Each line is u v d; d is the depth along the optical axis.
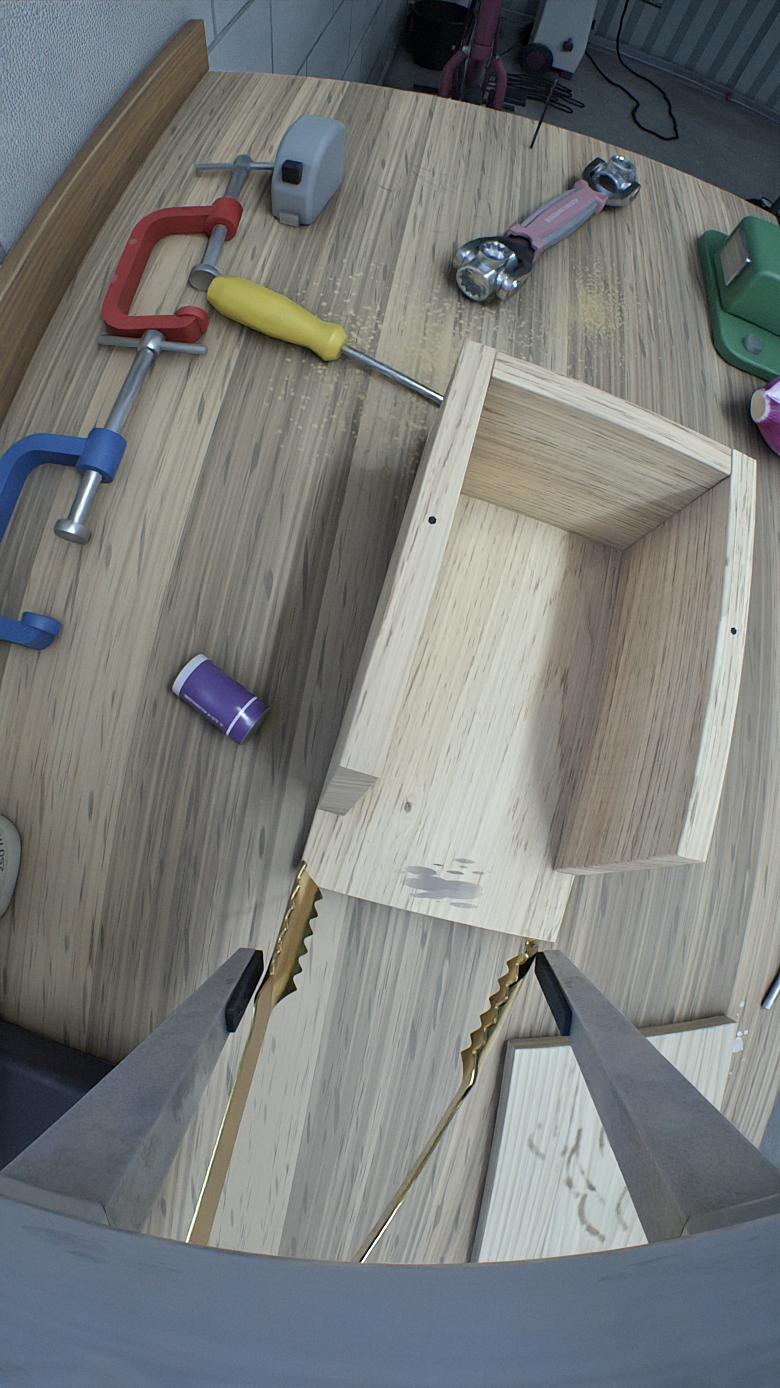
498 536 0.330
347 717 0.254
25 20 0.197
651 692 0.258
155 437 0.340
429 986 0.303
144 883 0.300
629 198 0.387
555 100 1.649
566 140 0.424
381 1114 0.288
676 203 0.422
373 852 0.298
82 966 0.289
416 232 0.383
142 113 0.343
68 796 0.303
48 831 0.299
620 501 0.284
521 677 0.318
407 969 0.304
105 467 0.313
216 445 0.342
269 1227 0.269
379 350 0.361
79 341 0.347
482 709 0.314
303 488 0.341
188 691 0.294
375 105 0.411
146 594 0.324
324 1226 0.272
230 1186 0.273
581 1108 0.282
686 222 0.417
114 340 0.334
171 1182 0.270
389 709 0.199
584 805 0.292
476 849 0.302
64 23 0.227
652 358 0.381
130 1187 0.065
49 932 0.290
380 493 0.345
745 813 0.333
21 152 0.259
